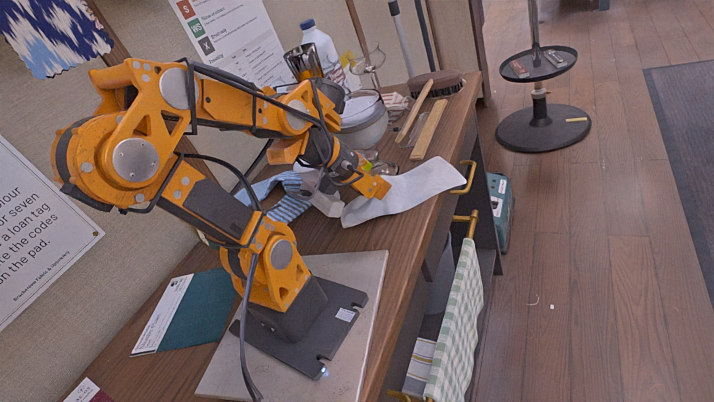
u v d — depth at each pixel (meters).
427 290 0.696
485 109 2.444
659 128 1.770
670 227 1.363
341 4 1.346
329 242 0.659
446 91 0.935
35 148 0.575
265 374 0.485
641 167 1.625
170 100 0.329
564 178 1.730
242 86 0.381
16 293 0.553
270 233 0.452
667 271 1.245
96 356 0.645
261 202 0.846
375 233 0.636
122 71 0.312
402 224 0.631
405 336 0.603
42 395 0.579
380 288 0.533
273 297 0.450
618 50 2.449
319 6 1.228
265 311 0.479
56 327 0.596
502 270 1.428
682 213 1.390
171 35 0.772
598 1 3.182
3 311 0.540
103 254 0.657
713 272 1.190
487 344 1.261
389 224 0.642
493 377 1.175
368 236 0.637
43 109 0.584
